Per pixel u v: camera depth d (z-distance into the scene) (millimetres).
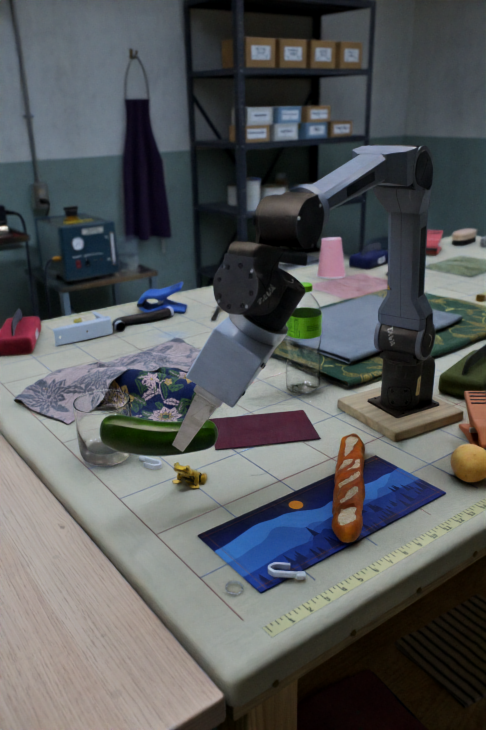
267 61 3146
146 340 1494
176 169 3539
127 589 755
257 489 909
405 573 748
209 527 829
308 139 3419
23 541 843
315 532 810
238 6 2953
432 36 4159
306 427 1071
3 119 2946
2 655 668
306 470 953
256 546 787
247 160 3797
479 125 4045
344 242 4468
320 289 1855
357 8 3520
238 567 752
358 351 1315
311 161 4056
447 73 4136
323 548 781
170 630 703
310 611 688
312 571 747
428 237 2275
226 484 922
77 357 1402
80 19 3017
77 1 2986
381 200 955
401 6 4152
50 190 3166
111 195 3360
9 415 1144
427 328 1024
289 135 3375
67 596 746
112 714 600
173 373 1201
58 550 824
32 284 2885
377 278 1957
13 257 3154
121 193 3351
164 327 1579
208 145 3388
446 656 1353
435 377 1261
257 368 695
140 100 3270
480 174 4120
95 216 3342
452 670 1320
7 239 2642
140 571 757
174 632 695
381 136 4382
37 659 662
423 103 4331
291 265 3649
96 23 3065
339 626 692
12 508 913
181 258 3724
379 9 4052
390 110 4361
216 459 988
